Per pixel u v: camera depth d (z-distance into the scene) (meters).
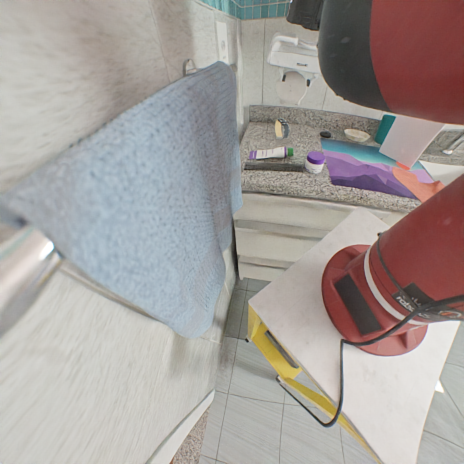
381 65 0.118
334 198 0.465
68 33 0.094
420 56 0.105
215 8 0.281
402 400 0.197
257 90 0.636
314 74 0.426
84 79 0.103
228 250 0.801
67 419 0.120
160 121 0.090
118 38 0.121
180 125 0.105
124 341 0.189
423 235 0.147
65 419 0.119
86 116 0.111
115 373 0.171
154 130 0.086
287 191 0.481
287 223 0.626
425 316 0.161
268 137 0.638
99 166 0.060
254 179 0.490
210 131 0.153
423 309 0.146
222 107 0.179
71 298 0.122
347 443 0.671
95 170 0.058
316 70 0.409
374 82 0.130
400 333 0.232
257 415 0.762
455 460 0.656
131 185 0.073
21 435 0.099
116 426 0.172
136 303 0.087
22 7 0.081
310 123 0.687
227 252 0.783
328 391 0.212
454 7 0.093
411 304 0.157
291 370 0.714
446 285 0.130
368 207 0.461
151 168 0.086
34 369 0.097
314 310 0.282
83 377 0.131
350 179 0.479
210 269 0.219
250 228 0.639
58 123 0.094
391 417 0.188
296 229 0.628
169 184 0.106
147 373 0.238
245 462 0.653
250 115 0.710
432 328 0.244
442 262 0.130
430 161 0.597
